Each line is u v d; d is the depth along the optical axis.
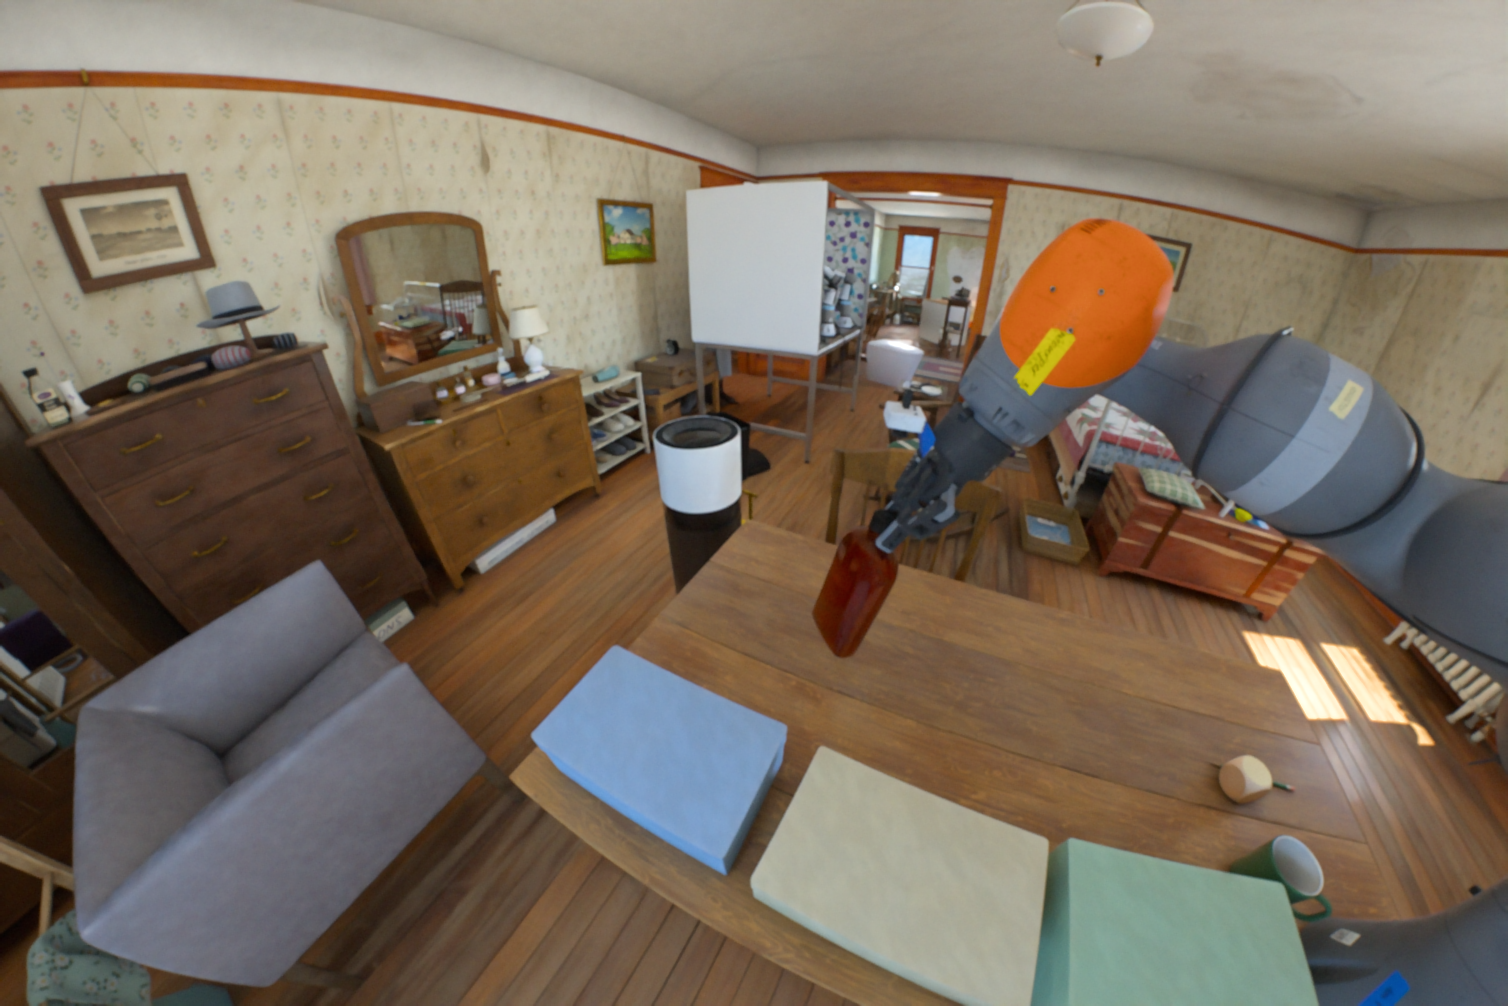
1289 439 0.193
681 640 0.782
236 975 0.351
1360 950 0.204
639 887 0.911
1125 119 1.934
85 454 0.549
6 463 0.410
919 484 0.419
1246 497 0.236
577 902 0.859
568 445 2.249
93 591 0.565
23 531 0.413
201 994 0.400
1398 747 0.927
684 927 0.836
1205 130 1.718
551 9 1.266
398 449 1.401
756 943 0.380
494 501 1.888
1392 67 0.649
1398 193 1.367
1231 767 0.462
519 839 0.976
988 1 1.176
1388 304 1.683
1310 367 0.183
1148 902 0.302
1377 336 1.787
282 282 1.140
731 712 0.541
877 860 0.380
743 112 2.805
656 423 3.188
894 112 2.628
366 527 1.362
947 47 1.600
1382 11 0.495
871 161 3.491
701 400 3.196
